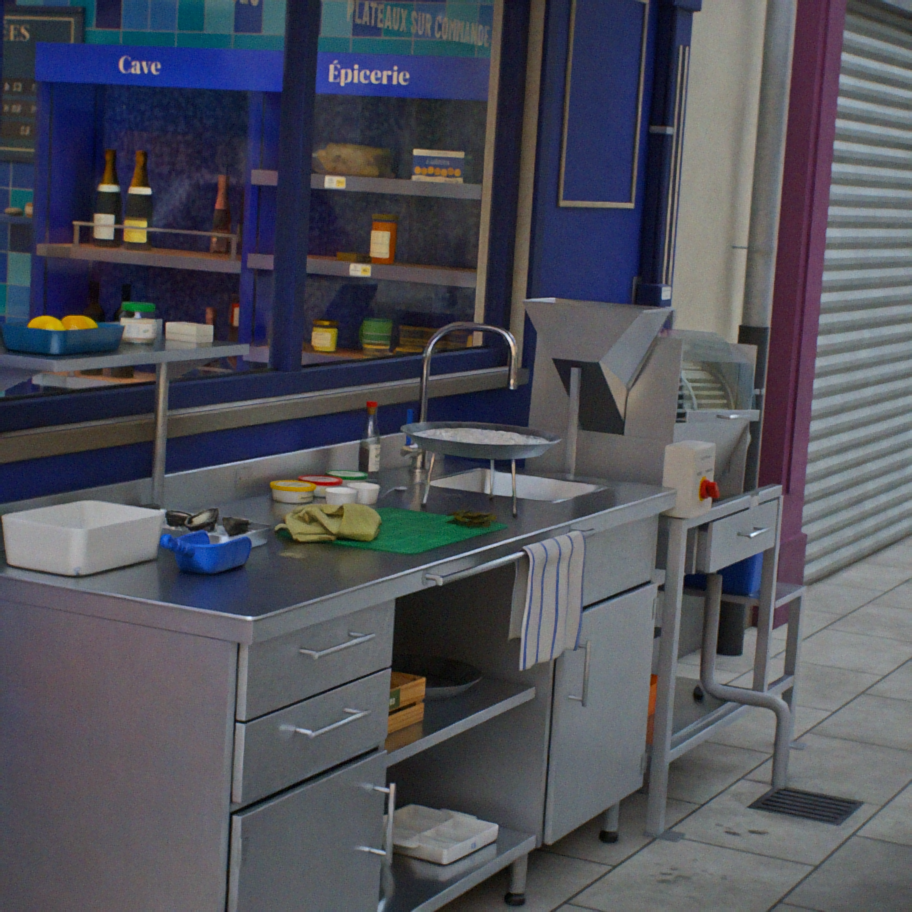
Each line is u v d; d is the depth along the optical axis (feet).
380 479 15.935
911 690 22.550
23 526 11.696
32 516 12.053
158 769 11.250
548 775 15.048
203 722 11.088
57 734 11.538
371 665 12.292
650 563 16.455
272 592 11.537
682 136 21.263
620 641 15.880
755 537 18.284
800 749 19.862
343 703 12.035
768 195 22.987
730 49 22.569
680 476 16.557
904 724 21.075
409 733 13.486
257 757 11.233
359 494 14.680
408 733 13.485
